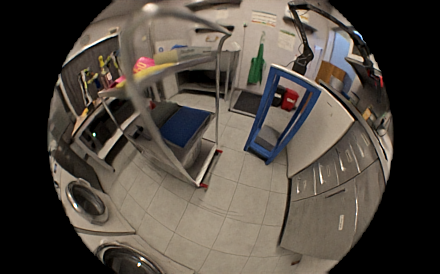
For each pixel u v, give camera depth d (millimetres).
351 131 190
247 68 1592
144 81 138
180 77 1829
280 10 419
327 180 305
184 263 280
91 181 334
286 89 1436
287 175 843
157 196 672
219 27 160
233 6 629
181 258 314
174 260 282
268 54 1224
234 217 615
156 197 664
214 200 710
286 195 705
